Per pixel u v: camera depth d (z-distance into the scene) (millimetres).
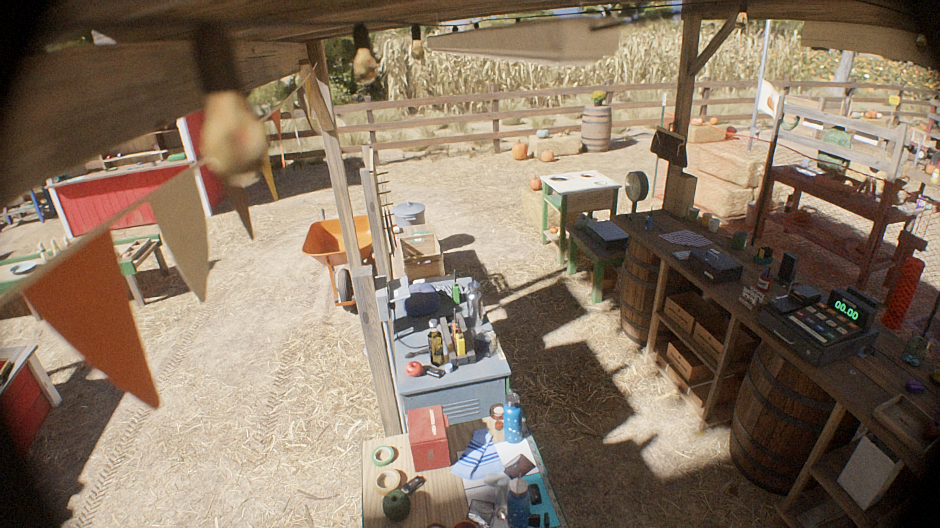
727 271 2332
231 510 2215
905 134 2977
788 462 1965
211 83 253
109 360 413
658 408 2755
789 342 1787
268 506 2244
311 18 929
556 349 3340
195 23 230
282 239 5517
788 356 1814
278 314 3961
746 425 2144
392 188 7192
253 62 1274
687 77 2959
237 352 3475
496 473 1521
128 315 456
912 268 2987
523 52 603
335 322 3807
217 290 4402
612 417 2717
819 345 1680
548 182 4480
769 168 4096
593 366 3149
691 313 2862
